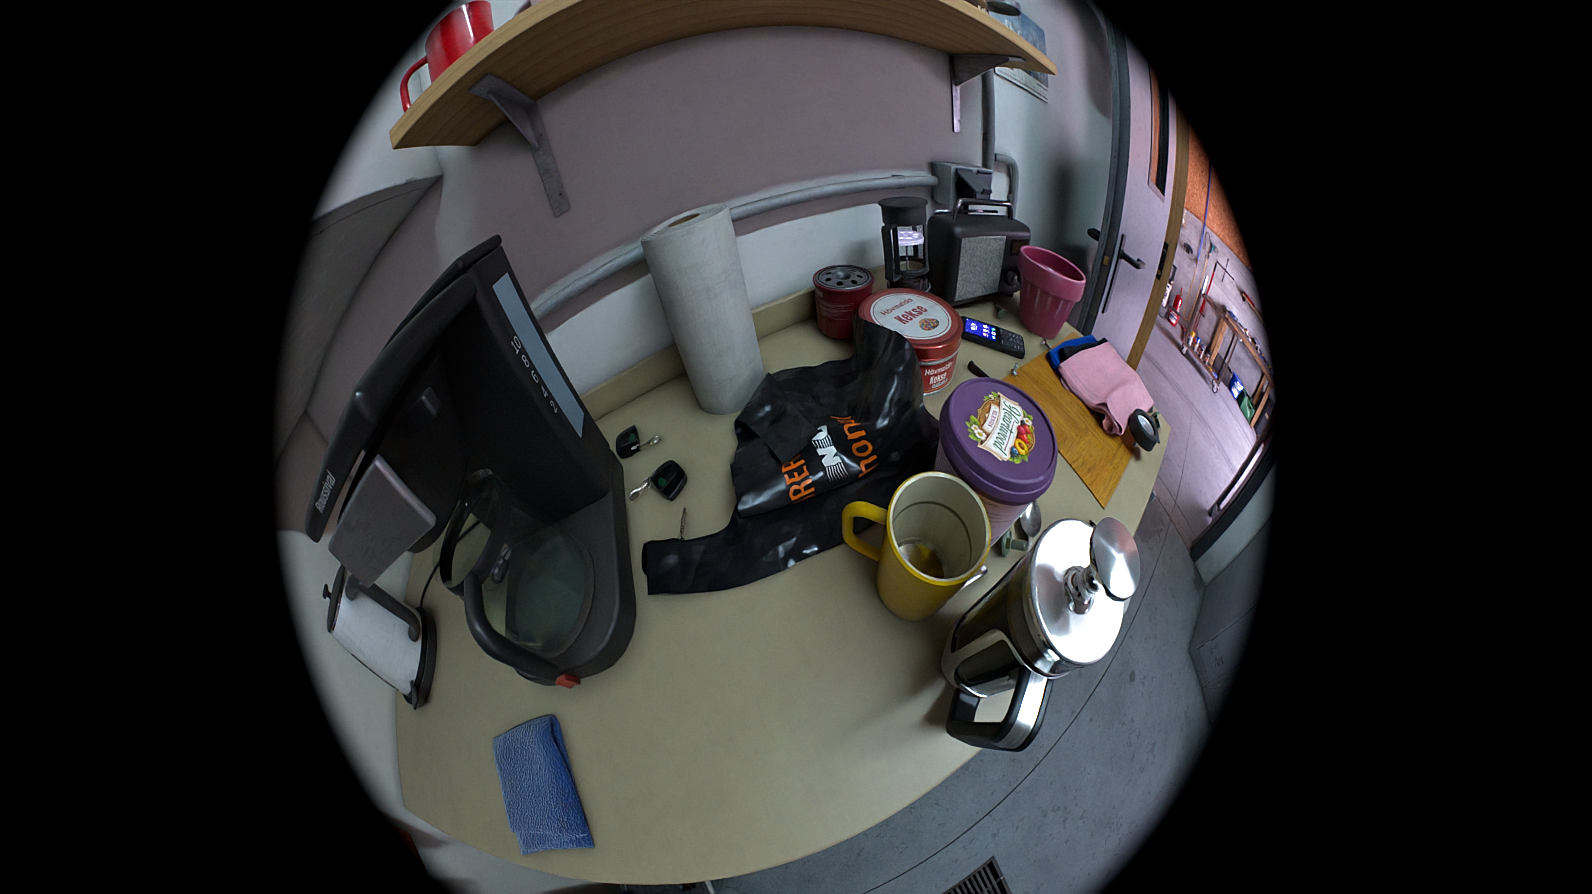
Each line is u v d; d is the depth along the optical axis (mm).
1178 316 1466
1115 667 577
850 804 163
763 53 255
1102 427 296
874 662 231
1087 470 270
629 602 279
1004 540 246
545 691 241
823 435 336
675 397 491
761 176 383
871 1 149
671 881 125
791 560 298
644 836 153
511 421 232
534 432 251
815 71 290
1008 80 306
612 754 204
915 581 184
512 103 141
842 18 204
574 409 302
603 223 338
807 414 406
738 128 325
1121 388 279
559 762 184
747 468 344
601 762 198
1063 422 319
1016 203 517
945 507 234
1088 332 540
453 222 212
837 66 288
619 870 125
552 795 159
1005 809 483
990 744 104
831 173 410
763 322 525
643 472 408
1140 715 375
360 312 150
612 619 251
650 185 334
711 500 362
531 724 201
